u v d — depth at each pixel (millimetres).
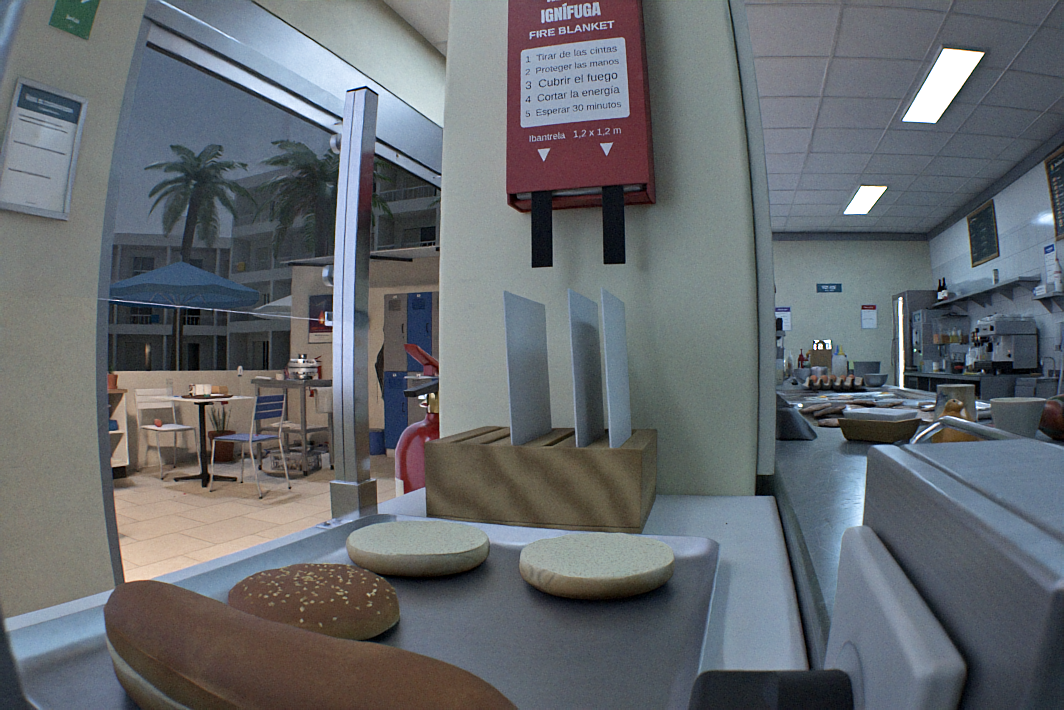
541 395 686
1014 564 56
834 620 136
